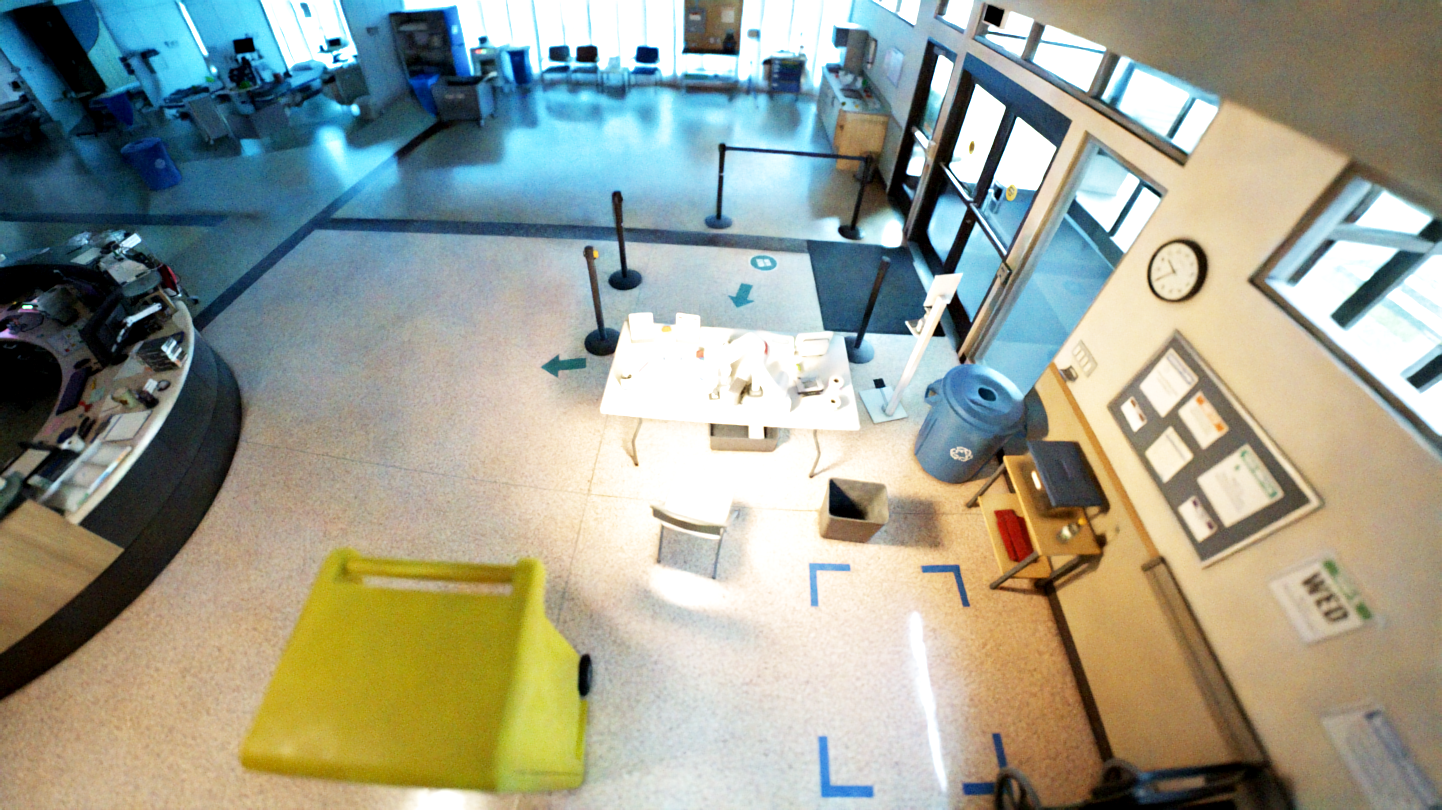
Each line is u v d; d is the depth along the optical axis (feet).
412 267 15.944
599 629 8.065
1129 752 5.969
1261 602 4.627
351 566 4.904
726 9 28.505
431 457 10.507
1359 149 2.343
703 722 7.021
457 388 12.086
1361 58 2.301
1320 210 4.439
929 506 10.084
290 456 10.163
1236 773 4.186
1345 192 4.199
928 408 12.167
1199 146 5.993
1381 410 3.720
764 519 9.848
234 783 5.679
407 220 18.303
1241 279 5.347
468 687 4.050
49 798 5.042
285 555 8.453
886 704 7.226
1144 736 5.790
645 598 8.538
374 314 14.064
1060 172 9.285
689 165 22.442
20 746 5.406
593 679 7.430
